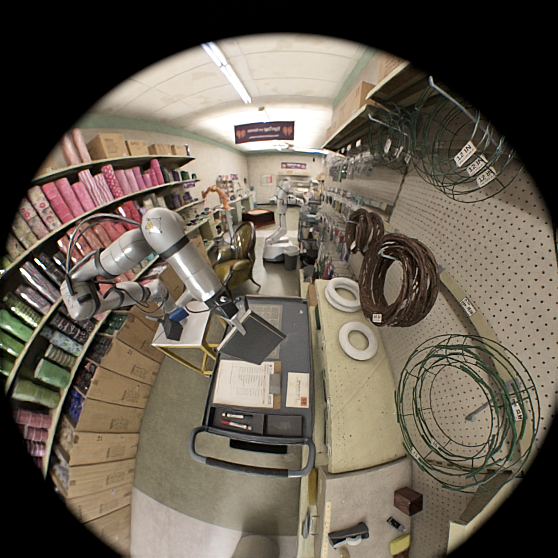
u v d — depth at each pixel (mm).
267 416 510
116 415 693
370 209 778
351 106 253
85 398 448
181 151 1189
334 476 350
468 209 173
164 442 899
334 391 587
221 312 309
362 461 385
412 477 270
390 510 199
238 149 3666
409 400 462
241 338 416
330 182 1729
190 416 1118
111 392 707
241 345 431
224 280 1749
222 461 308
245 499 678
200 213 2977
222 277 1762
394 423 466
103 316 852
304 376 620
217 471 823
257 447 571
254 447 565
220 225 3643
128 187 731
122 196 716
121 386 832
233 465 301
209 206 3286
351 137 531
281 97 764
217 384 580
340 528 191
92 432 402
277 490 753
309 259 2345
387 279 710
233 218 4336
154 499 477
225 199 2620
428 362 404
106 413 598
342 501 268
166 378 1331
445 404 281
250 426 474
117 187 608
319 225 2776
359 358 652
